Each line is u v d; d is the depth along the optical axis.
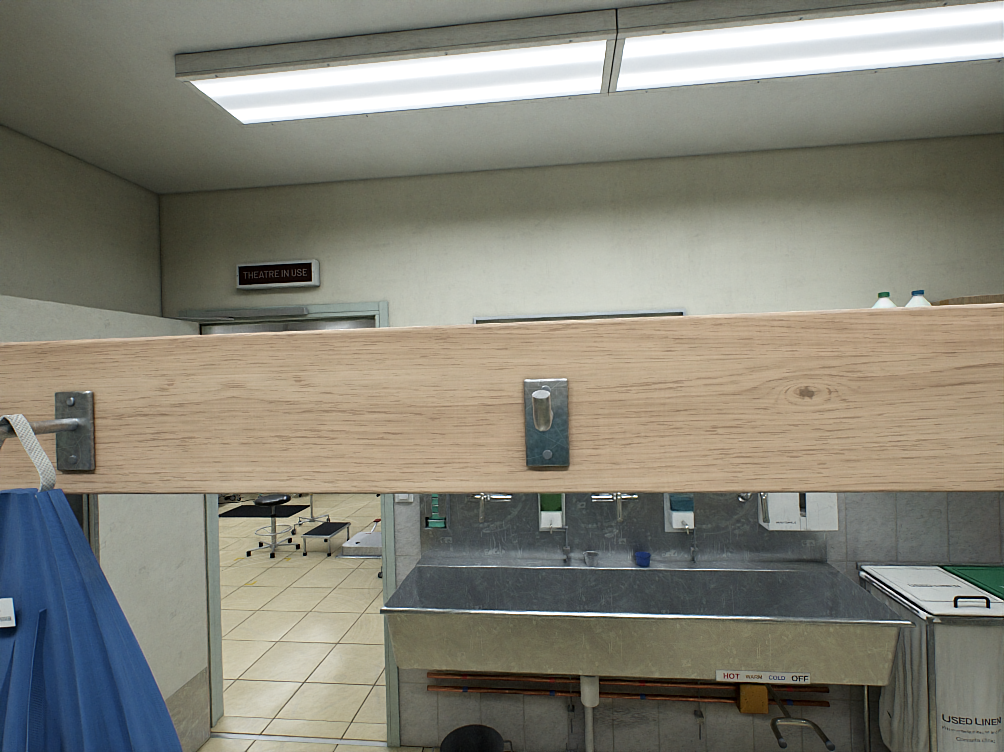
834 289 2.149
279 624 3.573
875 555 2.132
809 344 0.324
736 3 1.269
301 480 0.362
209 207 2.459
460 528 2.313
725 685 2.163
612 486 0.338
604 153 2.164
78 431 0.377
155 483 0.374
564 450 0.337
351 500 7.196
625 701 2.246
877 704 2.132
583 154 2.168
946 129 2.030
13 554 0.328
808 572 2.057
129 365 0.376
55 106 1.685
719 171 2.199
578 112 1.818
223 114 1.765
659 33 1.306
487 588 2.190
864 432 0.321
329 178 2.349
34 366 0.385
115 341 0.378
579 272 2.266
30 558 0.324
